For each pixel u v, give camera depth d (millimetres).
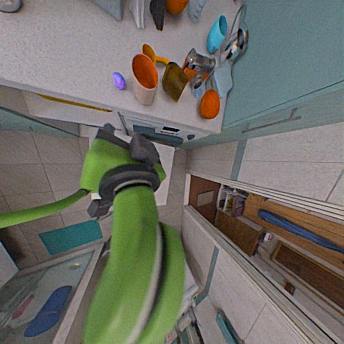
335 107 265
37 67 186
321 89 218
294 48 250
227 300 926
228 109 436
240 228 1806
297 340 504
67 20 188
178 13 250
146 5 235
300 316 523
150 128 445
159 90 299
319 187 414
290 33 254
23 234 841
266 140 574
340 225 995
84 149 883
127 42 236
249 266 774
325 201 404
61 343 541
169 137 586
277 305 571
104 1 193
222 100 433
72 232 1010
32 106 413
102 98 242
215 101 372
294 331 503
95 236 1135
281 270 1457
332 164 384
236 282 822
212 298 1136
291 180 489
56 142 788
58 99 419
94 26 206
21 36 170
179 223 1829
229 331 881
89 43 209
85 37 204
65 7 183
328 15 204
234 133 542
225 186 2100
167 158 540
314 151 421
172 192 1535
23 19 167
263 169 597
